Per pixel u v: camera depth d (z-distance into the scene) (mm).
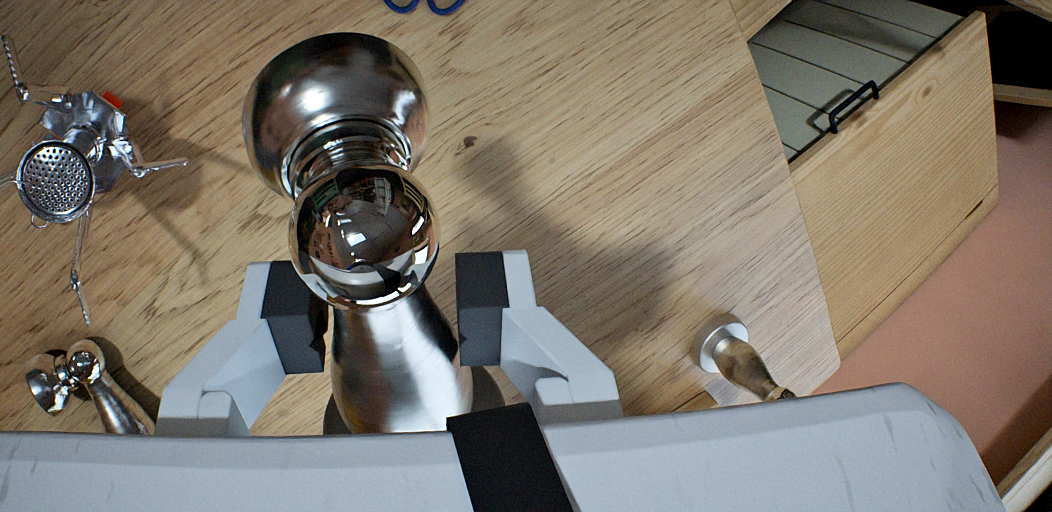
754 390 470
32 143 267
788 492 90
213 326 356
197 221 325
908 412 100
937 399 996
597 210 421
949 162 1023
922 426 98
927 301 1130
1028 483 824
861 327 1126
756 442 96
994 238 1126
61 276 303
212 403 102
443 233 387
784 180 473
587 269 440
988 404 933
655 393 526
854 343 1140
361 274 98
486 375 176
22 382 317
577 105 381
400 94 115
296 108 107
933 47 900
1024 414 882
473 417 97
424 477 89
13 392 317
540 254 420
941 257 1147
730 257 487
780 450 95
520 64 356
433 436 95
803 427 98
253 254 347
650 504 89
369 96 110
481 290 127
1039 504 917
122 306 327
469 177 377
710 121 422
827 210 940
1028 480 815
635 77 386
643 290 468
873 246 1030
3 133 258
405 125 117
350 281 98
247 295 121
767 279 515
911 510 88
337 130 108
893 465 94
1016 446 858
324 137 107
